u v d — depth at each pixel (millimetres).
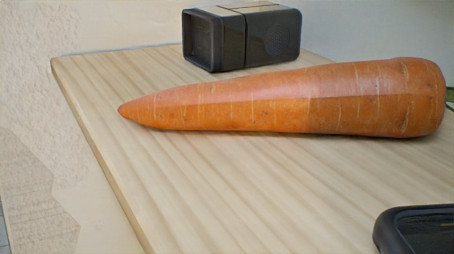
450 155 351
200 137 376
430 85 342
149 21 650
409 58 360
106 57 580
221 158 344
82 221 717
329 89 349
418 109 343
